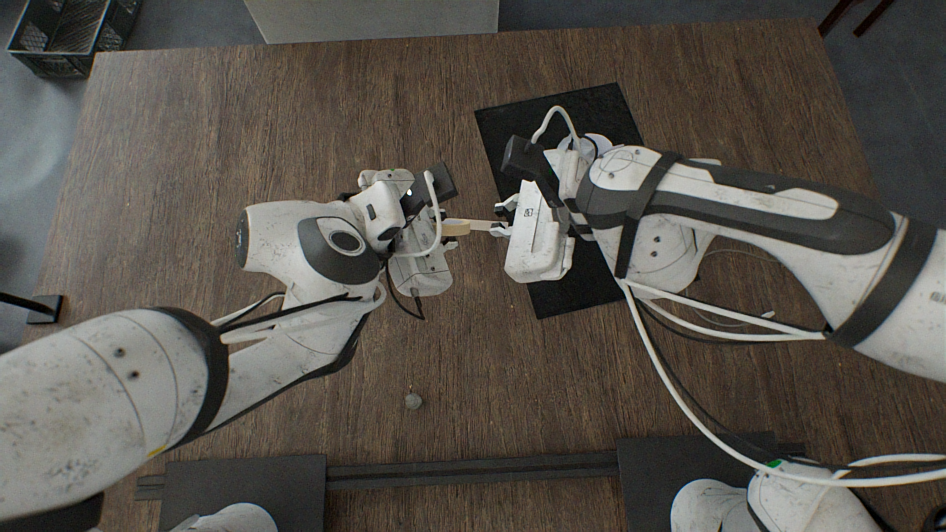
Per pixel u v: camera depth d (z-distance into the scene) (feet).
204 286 3.491
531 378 3.241
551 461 2.946
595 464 2.957
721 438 2.957
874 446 3.069
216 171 3.807
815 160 3.761
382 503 3.002
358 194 2.078
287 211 1.853
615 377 3.235
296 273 1.710
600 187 1.546
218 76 4.115
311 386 3.245
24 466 0.884
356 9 5.134
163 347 1.129
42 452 0.906
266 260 1.753
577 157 1.951
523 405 3.184
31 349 1.009
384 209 1.993
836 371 3.227
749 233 1.301
